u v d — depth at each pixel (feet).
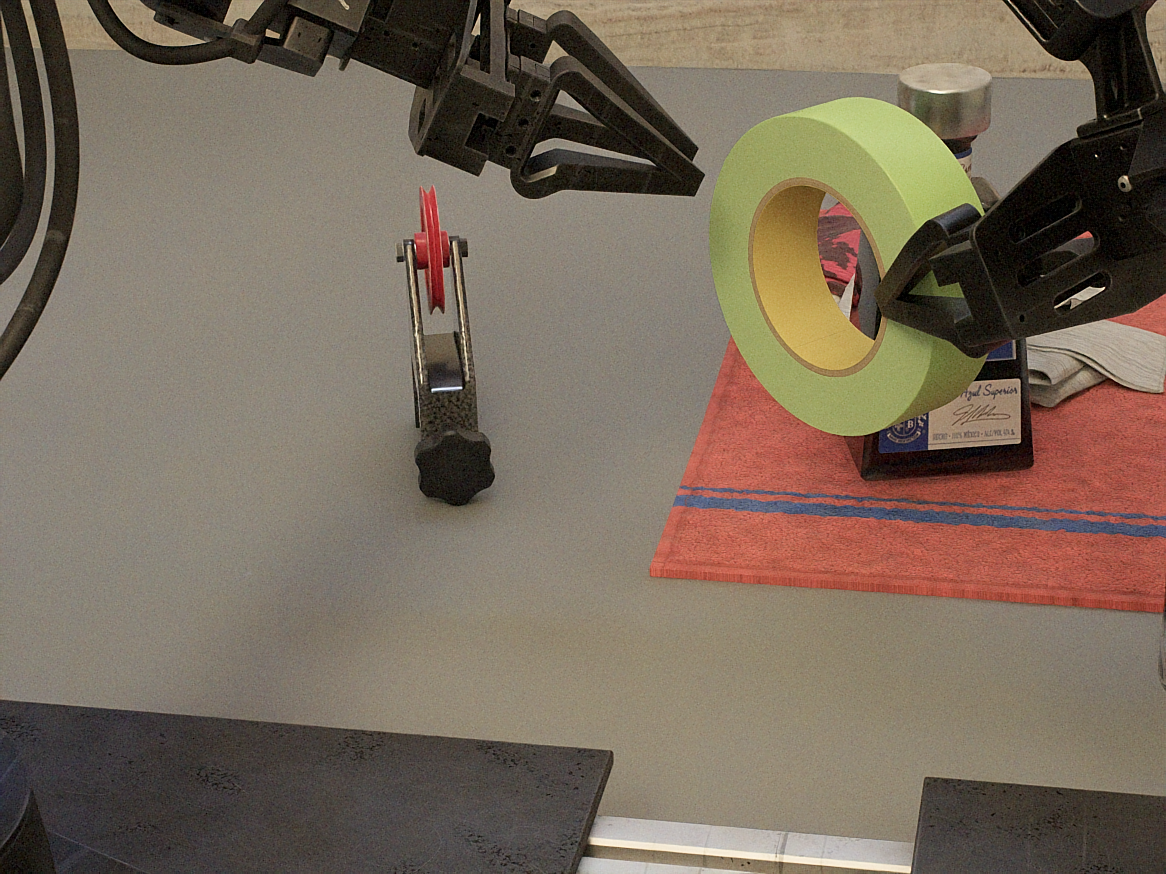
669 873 2.675
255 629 3.430
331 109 5.412
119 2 5.800
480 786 2.798
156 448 3.945
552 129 3.400
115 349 4.297
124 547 3.654
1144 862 2.632
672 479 3.793
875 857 2.689
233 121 5.361
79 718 2.952
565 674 3.299
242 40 3.099
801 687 3.252
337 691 3.279
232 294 4.500
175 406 4.083
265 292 4.503
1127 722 3.153
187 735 2.912
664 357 4.195
